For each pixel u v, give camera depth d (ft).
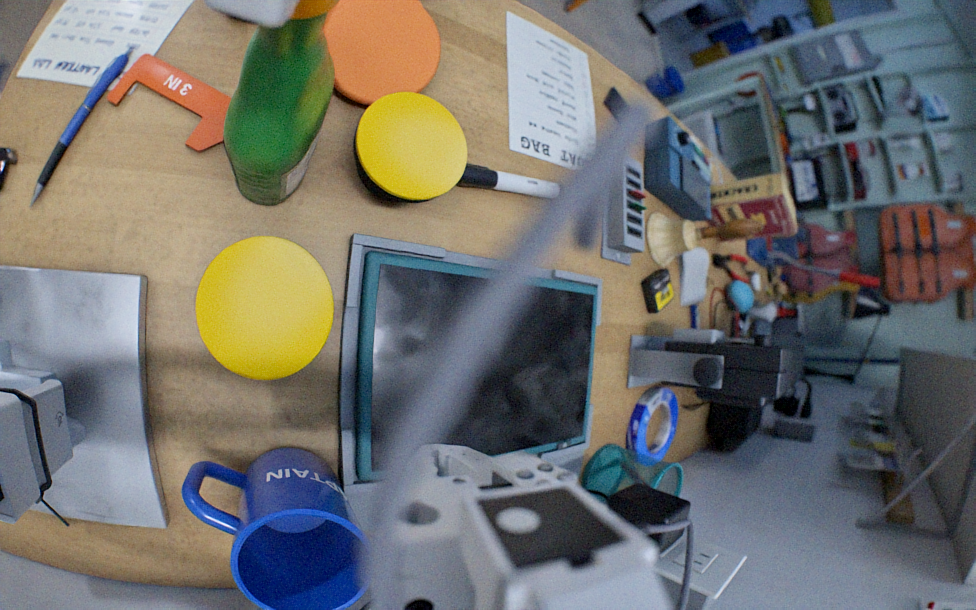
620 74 1.496
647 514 0.794
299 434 0.727
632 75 6.889
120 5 0.354
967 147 1.870
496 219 1.054
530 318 1.045
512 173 1.090
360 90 0.743
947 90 1.919
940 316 2.690
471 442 0.926
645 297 1.490
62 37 0.259
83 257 0.427
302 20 0.276
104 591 0.307
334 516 0.483
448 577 0.250
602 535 0.193
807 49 4.212
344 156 0.794
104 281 0.441
